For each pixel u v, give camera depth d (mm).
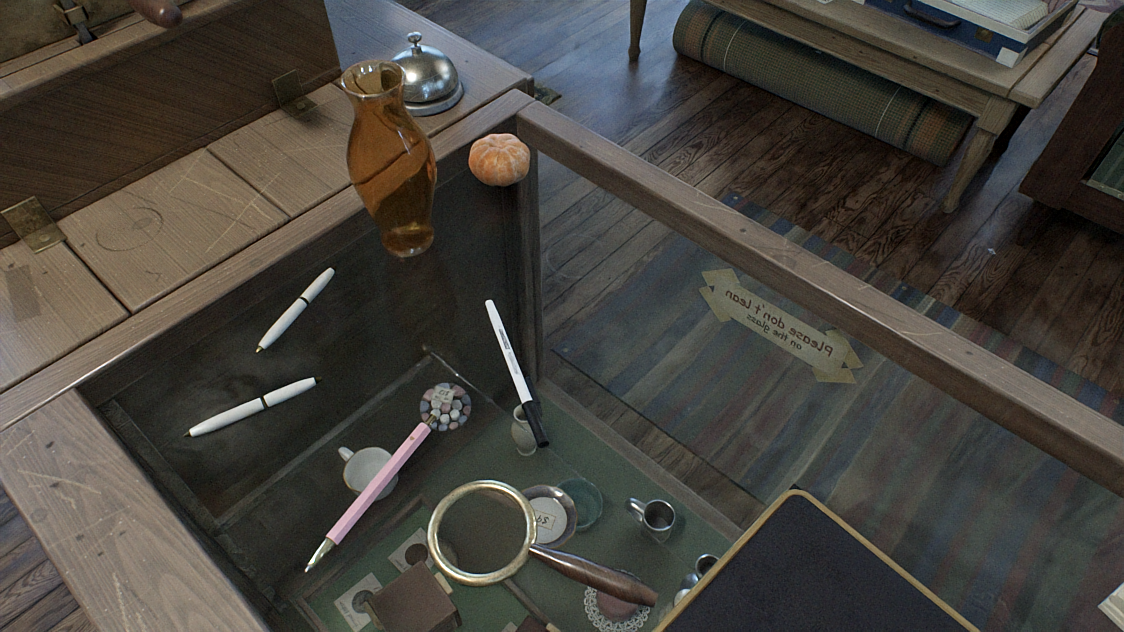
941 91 1867
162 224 704
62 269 667
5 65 639
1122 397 1676
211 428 556
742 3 2113
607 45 2605
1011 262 1942
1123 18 1519
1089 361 1740
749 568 484
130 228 701
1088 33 1849
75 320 630
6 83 622
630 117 2339
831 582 478
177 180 744
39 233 692
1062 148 1718
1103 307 1845
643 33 2655
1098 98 1610
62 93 651
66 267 669
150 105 714
